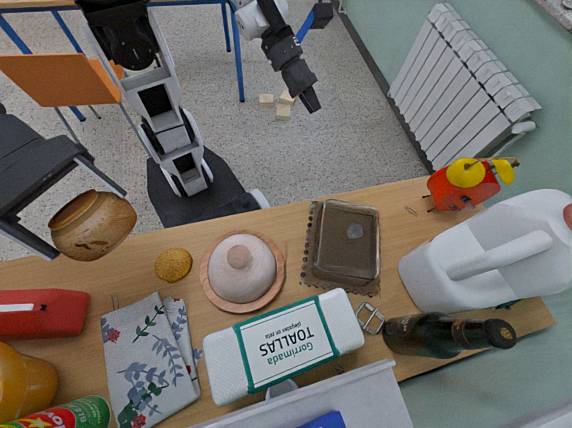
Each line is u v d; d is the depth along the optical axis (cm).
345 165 180.3
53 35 209.6
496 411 27.2
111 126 176.5
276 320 35.9
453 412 29.7
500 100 117.5
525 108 110.2
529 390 29.5
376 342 45.7
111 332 41.3
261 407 18.9
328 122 196.1
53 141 27.0
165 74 78.7
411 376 44.0
